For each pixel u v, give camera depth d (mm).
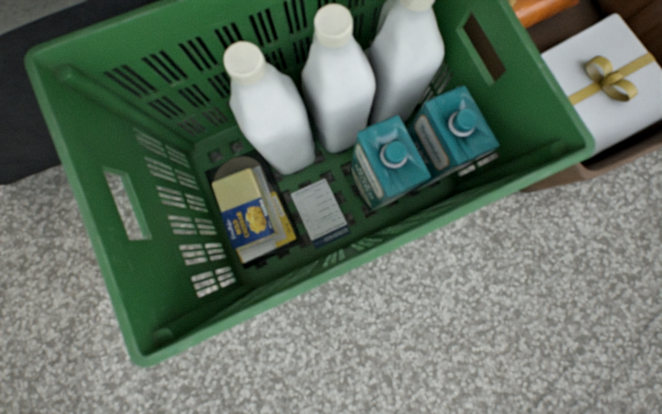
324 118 356
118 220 261
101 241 233
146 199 316
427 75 348
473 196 276
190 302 308
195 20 288
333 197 488
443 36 354
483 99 336
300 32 367
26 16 290
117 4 310
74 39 260
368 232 480
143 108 370
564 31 533
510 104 301
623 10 491
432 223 234
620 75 414
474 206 236
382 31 320
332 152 492
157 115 394
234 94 300
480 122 306
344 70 300
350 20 264
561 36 532
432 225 234
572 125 248
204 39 313
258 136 316
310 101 363
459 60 346
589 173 373
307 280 228
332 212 484
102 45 274
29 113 390
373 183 332
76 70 282
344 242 477
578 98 433
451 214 235
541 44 530
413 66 324
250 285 459
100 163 273
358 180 425
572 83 438
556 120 260
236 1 288
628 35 449
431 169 367
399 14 295
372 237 389
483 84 325
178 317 279
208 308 311
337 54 287
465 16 310
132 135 349
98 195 252
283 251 474
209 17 292
